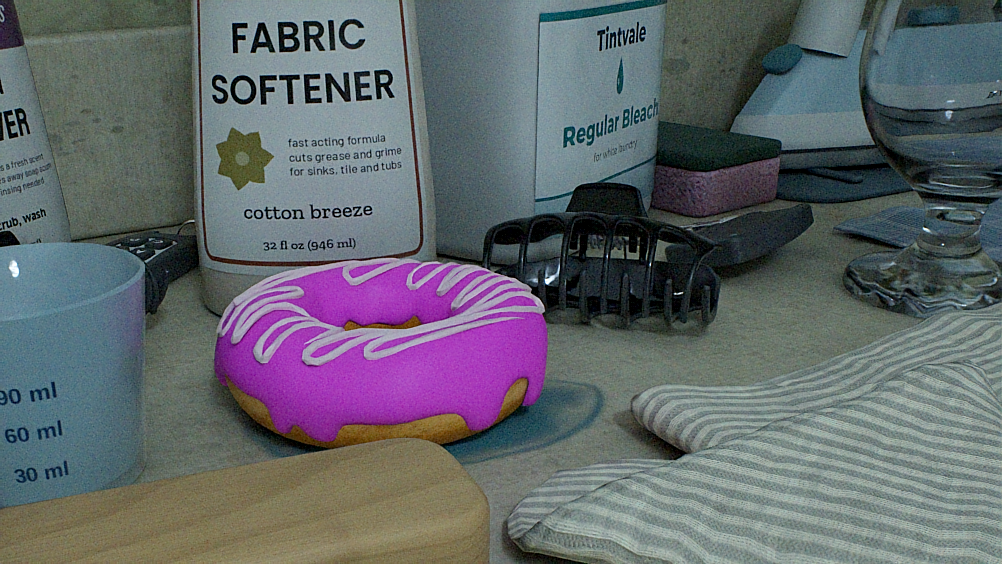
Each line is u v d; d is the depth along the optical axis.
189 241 0.469
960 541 0.210
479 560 0.200
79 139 0.503
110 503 0.202
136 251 0.449
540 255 0.447
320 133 0.367
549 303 0.391
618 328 0.381
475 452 0.293
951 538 0.211
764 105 0.577
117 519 0.197
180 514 0.198
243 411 0.325
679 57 0.647
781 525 0.222
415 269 0.344
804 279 0.426
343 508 0.198
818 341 0.363
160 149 0.522
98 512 0.199
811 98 0.575
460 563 0.197
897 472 0.232
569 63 0.421
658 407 0.286
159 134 0.519
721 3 0.647
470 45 0.422
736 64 0.669
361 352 0.280
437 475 0.208
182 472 0.289
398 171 0.379
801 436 0.245
